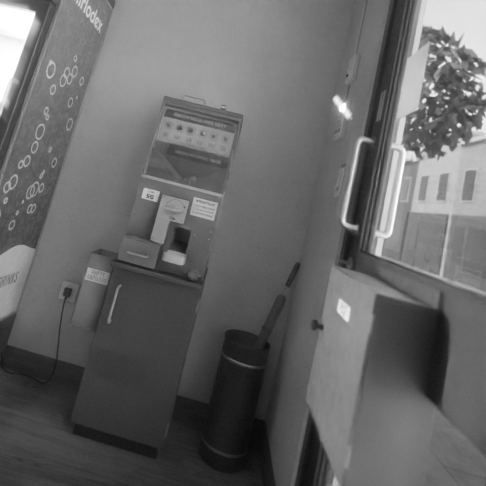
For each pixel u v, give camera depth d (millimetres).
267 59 2192
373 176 1321
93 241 2053
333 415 832
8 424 1569
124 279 1662
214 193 1710
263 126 2130
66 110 1980
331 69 2173
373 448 726
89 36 2033
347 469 721
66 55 1846
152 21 2249
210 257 2024
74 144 2142
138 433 1562
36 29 1601
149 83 2188
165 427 1563
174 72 2195
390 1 1564
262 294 1987
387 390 741
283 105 2146
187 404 1908
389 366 748
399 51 1389
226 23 2235
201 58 2204
